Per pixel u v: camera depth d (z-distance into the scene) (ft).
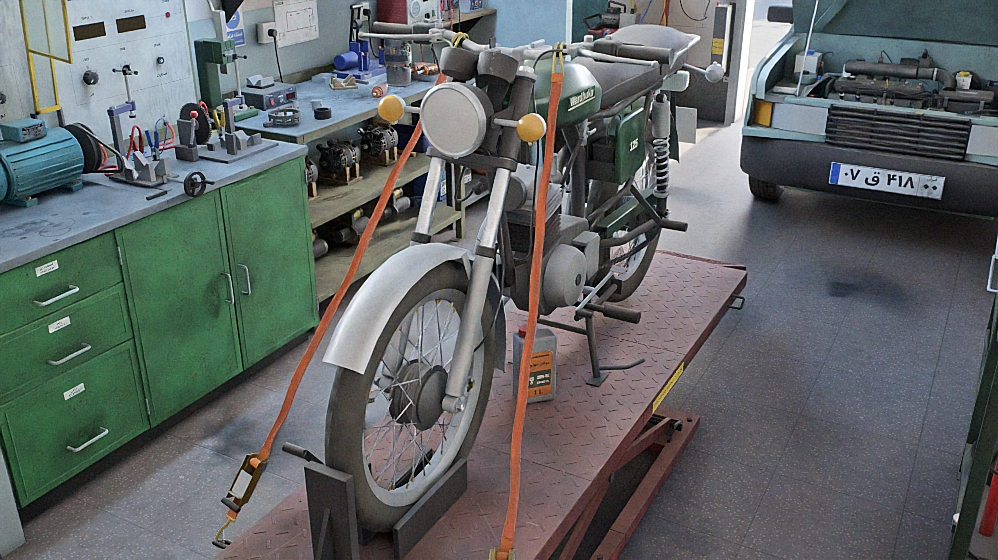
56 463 9.187
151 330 9.933
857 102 15.037
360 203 13.279
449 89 6.062
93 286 9.162
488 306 6.928
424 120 6.246
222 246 10.632
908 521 9.222
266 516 6.793
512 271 7.348
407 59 14.167
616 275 9.724
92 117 10.733
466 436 7.100
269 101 12.862
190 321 10.417
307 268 12.092
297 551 6.447
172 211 9.866
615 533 8.845
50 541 8.976
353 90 14.015
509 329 9.507
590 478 7.205
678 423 10.408
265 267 11.359
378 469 7.311
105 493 9.658
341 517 5.718
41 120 9.569
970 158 14.290
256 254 11.169
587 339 9.304
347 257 14.089
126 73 10.187
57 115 10.302
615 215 8.514
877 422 10.851
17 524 8.842
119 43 10.860
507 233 7.121
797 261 15.231
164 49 11.455
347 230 14.333
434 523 6.694
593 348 8.495
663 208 9.209
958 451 10.315
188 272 10.243
